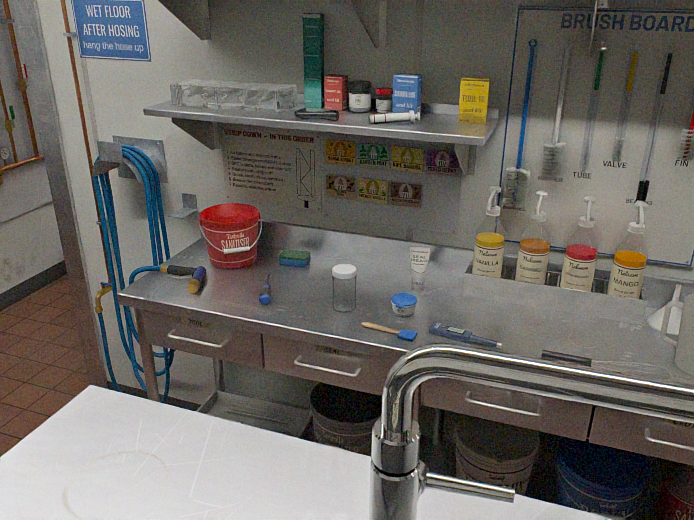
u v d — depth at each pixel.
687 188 1.739
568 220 1.886
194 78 2.150
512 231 1.959
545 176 1.803
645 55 1.650
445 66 1.848
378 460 0.323
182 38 2.108
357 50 1.920
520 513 0.421
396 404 0.309
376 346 1.706
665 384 0.269
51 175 2.522
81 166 2.473
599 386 0.273
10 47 3.496
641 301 1.777
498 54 1.785
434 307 1.892
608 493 1.783
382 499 0.330
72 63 2.255
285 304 1.907
